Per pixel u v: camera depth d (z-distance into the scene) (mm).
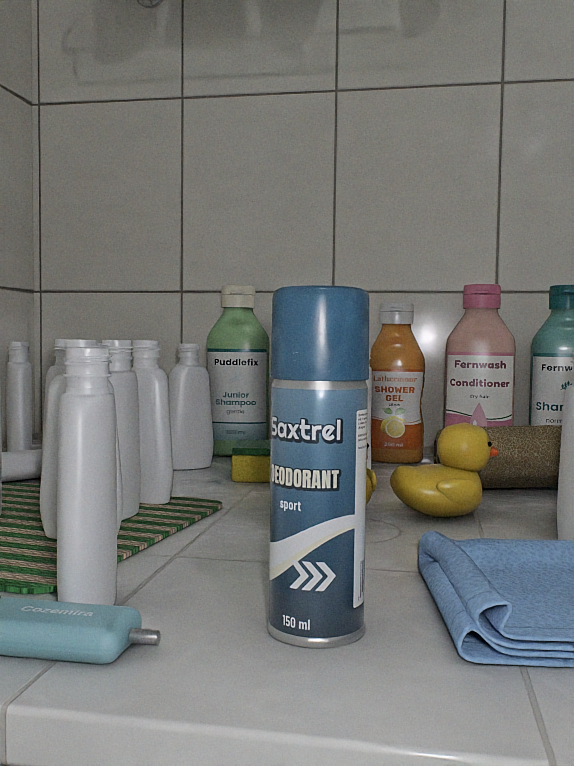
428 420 940
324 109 942
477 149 912
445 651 337
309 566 337
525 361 915
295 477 338
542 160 899
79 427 359
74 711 280
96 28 988
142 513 581
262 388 887
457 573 379
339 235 947
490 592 340
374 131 932
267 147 957
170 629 359
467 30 906
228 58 959
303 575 338
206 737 269
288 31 944
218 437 887
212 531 543
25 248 999
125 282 1000
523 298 912
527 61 896
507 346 816
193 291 986
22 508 593
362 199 939
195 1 963
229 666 319
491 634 331
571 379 814
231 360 880
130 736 274
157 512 585
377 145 932
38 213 1018
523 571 423
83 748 277
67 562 357
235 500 649
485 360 817
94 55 991
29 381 829
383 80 927
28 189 1004
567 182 896
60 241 1013
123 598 401
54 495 498
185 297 987
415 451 854
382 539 527
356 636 347
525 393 917
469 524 573
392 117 927
